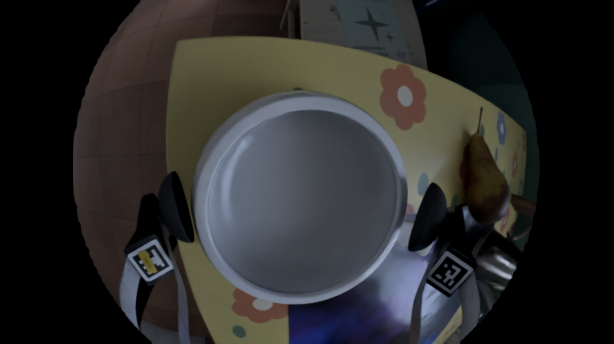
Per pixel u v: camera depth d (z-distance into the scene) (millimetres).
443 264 69
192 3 670
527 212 235
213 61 128
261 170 140
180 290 56
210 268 149
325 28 426
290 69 143
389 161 123
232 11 739
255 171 139
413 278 213
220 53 128
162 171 777
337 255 152
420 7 711
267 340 176
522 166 309
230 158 130
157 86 713
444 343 410
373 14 445
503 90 410
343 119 135
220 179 129
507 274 148
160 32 658
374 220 149
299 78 146
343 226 160
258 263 137
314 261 151
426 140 184
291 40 139
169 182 84
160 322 840
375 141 130
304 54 143
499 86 425
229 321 161
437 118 185
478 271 223
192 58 123
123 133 692
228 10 733
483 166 180
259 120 88
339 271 137
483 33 400
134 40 612
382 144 107
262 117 89
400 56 482
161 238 85
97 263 650
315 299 109
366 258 130
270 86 141
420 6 703
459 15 488
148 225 69
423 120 180
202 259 146
